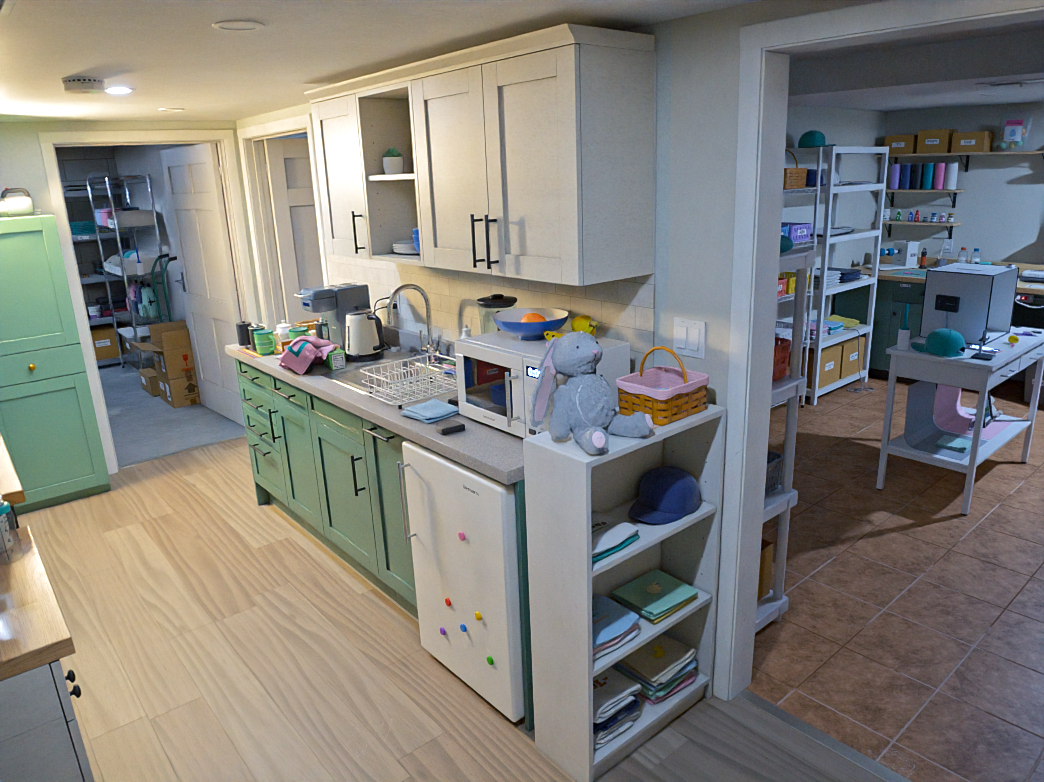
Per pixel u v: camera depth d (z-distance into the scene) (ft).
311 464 10.572
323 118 9.782
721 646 7.678
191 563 11.107
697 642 7.792
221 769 7.117
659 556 7.932
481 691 7.832
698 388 6.731
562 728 6.832
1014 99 16.172
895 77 8.585
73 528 12.380
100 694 8.231
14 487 6.266
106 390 20.927
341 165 9.722
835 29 5.436
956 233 18.943
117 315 22.485
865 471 13.451
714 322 6.940
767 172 6.311
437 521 7.761
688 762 7.010
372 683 8.315
